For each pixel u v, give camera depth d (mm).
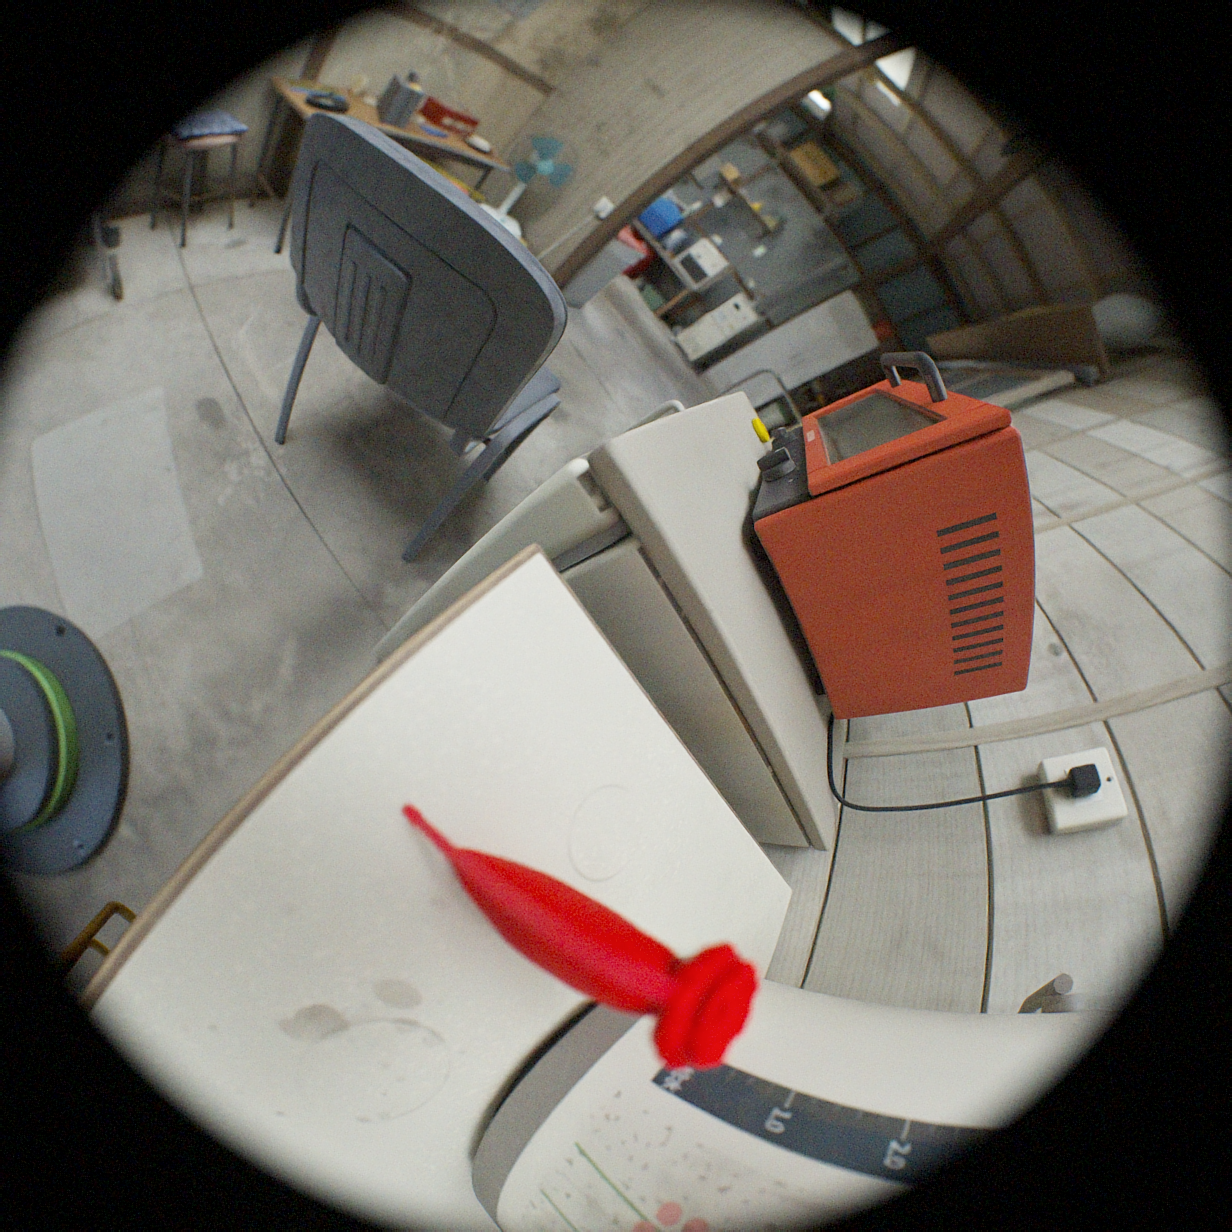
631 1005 55
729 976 54
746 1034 79
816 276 2092
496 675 140
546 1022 101
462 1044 76
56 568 217
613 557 216
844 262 1879
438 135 511
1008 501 132
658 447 203
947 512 161
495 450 608
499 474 1147
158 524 415
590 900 88
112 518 326
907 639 227
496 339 309
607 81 541
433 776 112
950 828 239
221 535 530
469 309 279
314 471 712
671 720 289
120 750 277
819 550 227
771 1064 60
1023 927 112
